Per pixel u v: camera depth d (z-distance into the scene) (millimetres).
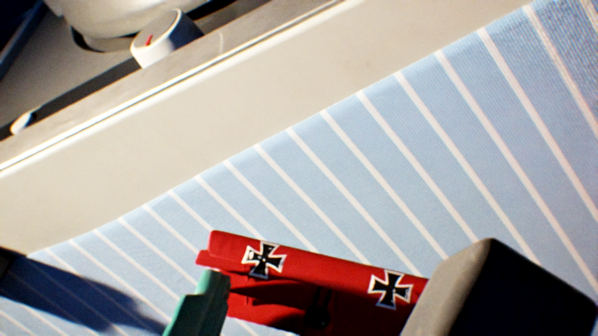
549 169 396
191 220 455
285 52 365
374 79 370
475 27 344
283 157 411
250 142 408
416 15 343
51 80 652
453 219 430
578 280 453
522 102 368
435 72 361
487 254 125
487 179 406
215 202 442
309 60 367
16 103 664
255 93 385
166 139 414
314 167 414
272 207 440
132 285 509
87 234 476
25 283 520
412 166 405
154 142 416
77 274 506
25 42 800
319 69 370
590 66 350
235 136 406
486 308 122
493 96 367
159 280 501
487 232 434
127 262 491
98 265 497
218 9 566
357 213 435
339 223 443
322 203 433
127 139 417
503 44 347
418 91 370
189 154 420
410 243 448
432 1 337
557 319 124
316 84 376
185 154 420
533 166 396
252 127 401
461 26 344
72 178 444
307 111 389
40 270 508
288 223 448
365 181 417
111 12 585
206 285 272
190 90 388
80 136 421
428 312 131
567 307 125
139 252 482
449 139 390
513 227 429
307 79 375
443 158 399
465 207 422
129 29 587
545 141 383
